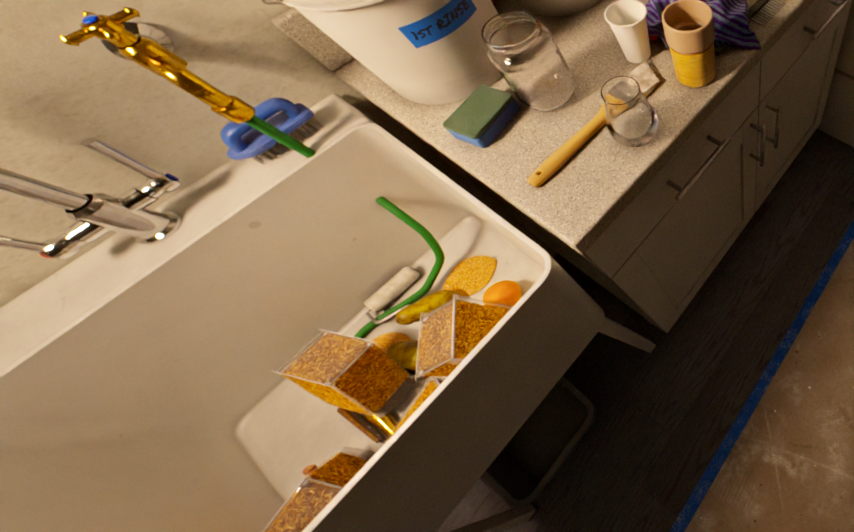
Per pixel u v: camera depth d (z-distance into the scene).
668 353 1.341
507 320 0.534
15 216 0.517
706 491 1.160
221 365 0.681
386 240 0.816
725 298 1.430
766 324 1.388
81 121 0.524
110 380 0.579
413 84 0.621
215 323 0.648
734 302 1.424
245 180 0.635
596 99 0.673
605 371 1.313
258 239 0.645
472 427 0.605
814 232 1.556
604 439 1.221
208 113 0.614
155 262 0.569
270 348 0.731
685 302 1.272
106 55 0.515
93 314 0.537
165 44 0.543
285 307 0.721
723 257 1.504
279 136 0.614
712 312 1.406
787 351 1.344
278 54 0.646
